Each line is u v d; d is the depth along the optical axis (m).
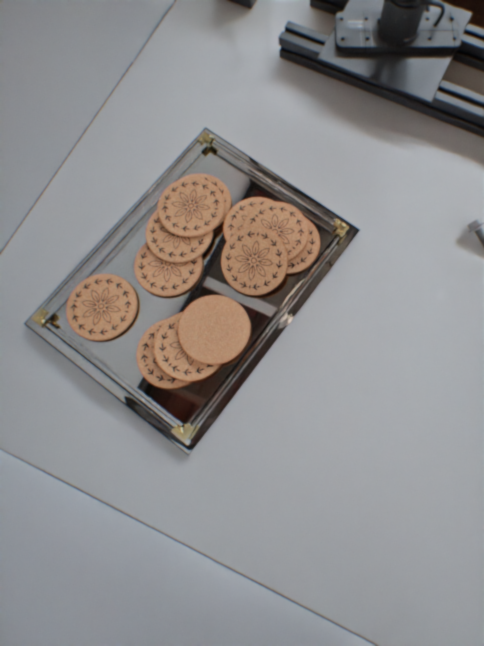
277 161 0.658
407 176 0.654
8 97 0.528
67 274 0.609
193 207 0.607
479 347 0.589
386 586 0.515
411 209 0.640
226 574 0.499
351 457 0.552
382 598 0.512
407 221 0.635
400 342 0.590
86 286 0.588
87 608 0.328
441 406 0.569
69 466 0.546
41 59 0.548
